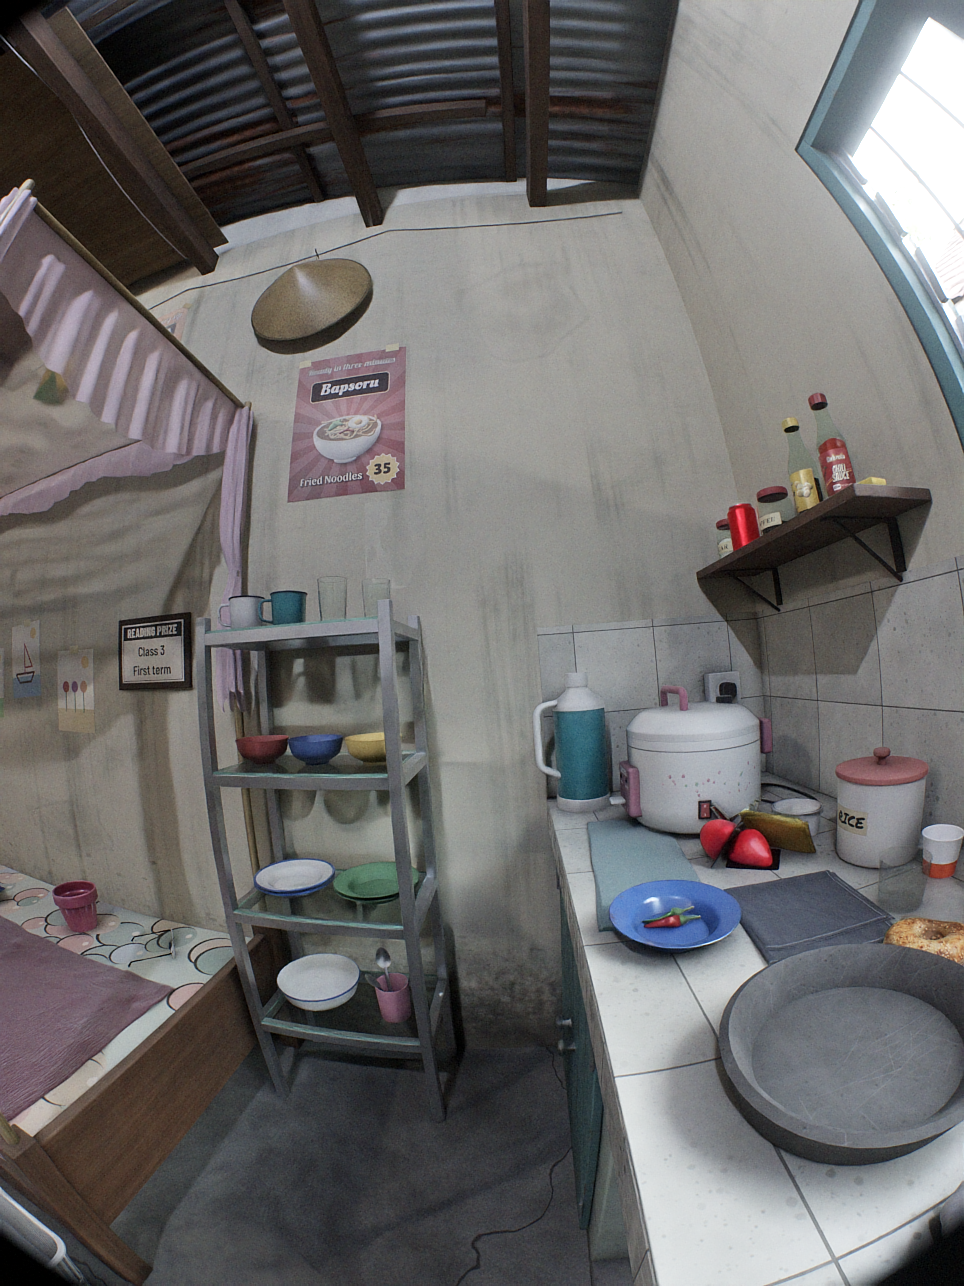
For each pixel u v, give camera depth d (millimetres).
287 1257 293
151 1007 659
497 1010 1027
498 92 894
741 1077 173
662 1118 190
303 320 1172
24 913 870
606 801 944
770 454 906
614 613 1101
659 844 696
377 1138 672
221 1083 649
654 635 1082
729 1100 189
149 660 1186
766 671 1025
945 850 356
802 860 532
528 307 1200
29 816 1207
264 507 1208
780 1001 254
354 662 1144
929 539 485
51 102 396
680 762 706
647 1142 172
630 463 1130
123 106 555
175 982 771
